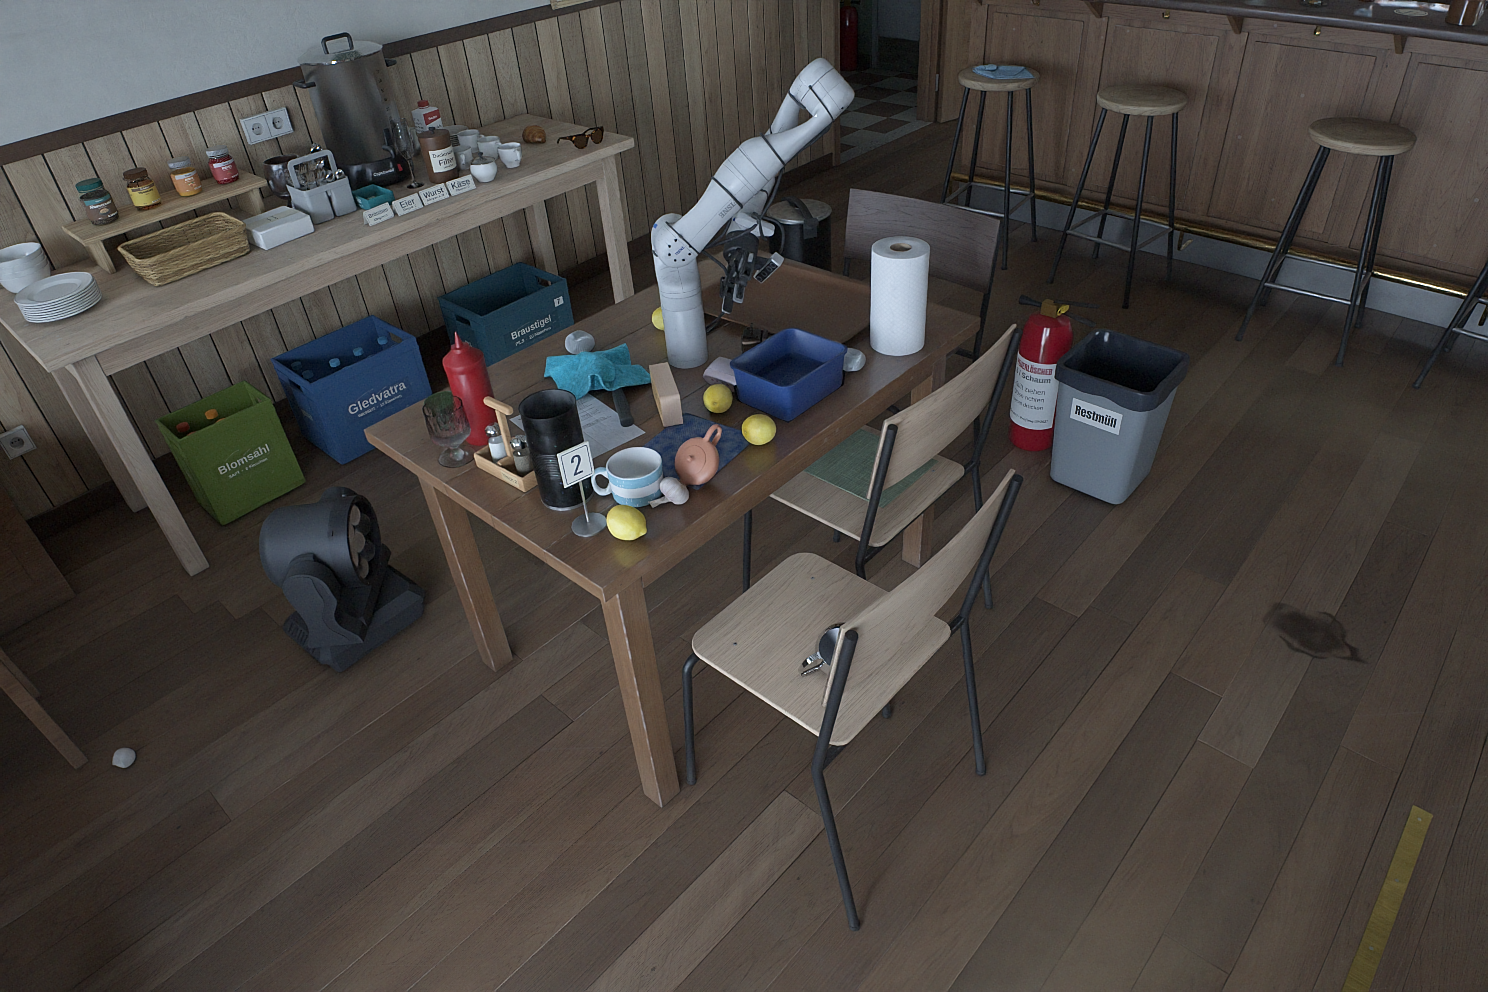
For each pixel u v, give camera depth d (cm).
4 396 272.9
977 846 192.5
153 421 309.1
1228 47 355.1
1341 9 314.0
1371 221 307.0
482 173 301.0
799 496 215.8
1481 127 312.9
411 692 235.5
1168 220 389.9
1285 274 382.7
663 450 182.1
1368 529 262.3
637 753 197.2
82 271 267.3
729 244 199.7
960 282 260.0
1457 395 313.8
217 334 314.4
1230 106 365.3
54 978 179.2
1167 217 405.3
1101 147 410.3
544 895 189.5
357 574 229.5
